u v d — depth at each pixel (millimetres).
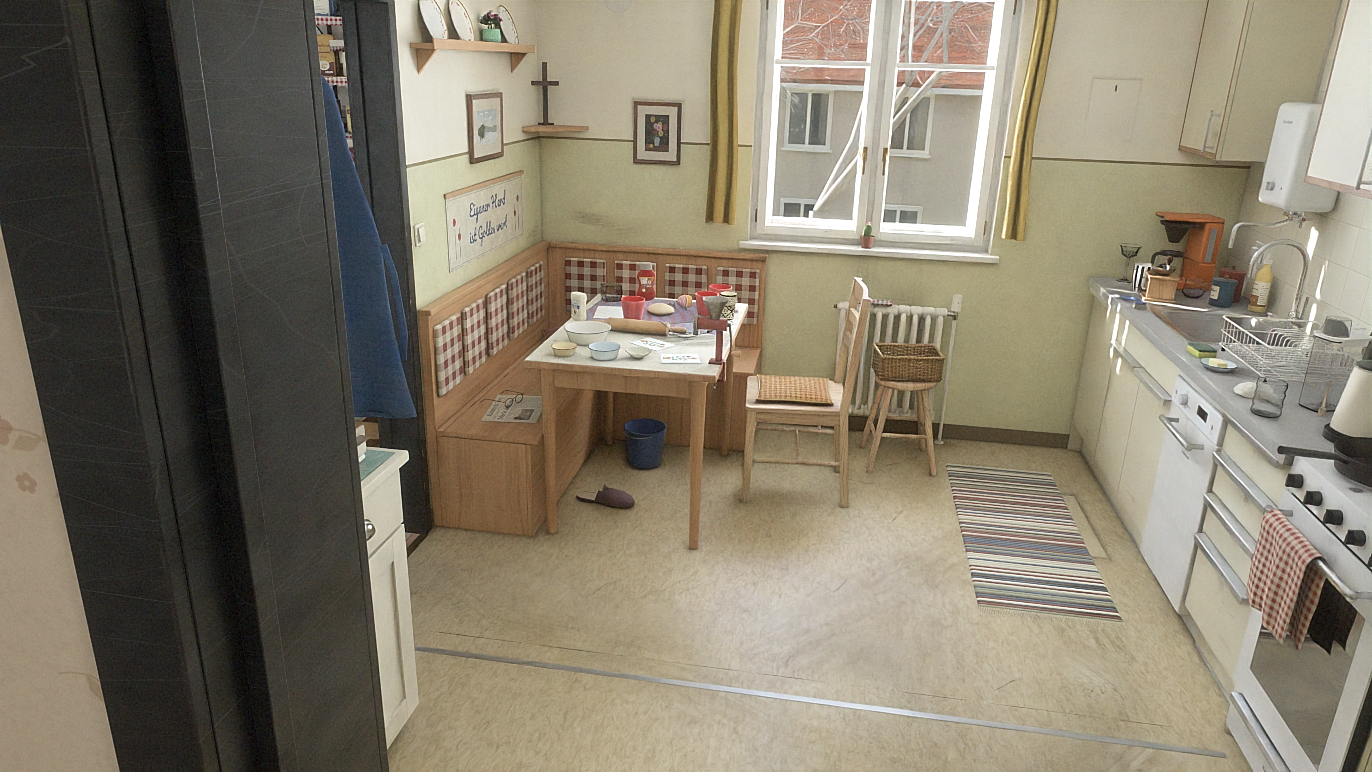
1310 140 3385
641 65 4530
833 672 2963
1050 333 4612
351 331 2347
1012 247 4509
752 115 4517
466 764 2533
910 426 4885
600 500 4025
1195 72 4109
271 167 475
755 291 4732
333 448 559
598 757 2573
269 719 498
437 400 3652
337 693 588
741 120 4534
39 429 423
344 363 563
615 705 2782
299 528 529
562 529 3812
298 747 547
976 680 2945
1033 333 4626
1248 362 3091
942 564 3630
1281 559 2284
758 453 4613
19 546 448
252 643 482
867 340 4781
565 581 3434
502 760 2552
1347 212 3378
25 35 350
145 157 389
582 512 3960
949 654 3072
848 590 3430
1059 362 4650
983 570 3583
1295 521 2389
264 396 486
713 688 2868
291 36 483
